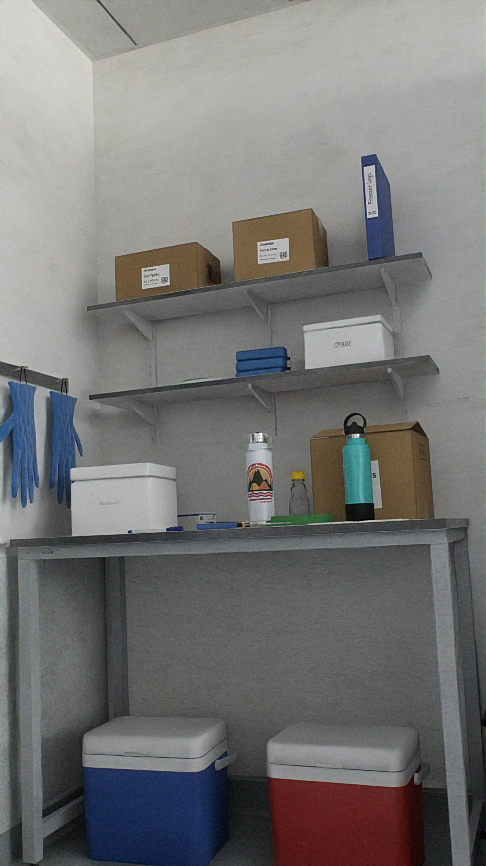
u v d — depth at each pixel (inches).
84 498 91.22
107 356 113.78
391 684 94.67
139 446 110.55
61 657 99.02
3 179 96.35
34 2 105.75
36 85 104.90
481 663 92.09
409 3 103.00
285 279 95.13
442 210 98.86
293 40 108.33
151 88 115.61
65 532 102.41
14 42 100.94
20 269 98.09
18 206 98.81
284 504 102.35
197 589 104.59
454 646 71.94
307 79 107.03
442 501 95.44
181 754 85.08
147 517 88.77
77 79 115.18
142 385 111.32
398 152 101.58
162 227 112.68
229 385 97.33
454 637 72.41
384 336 92.06
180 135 113.12
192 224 111.03
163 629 105.74
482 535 93.44
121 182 115.83
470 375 95.72
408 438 84.52
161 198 113.20
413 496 83.74
